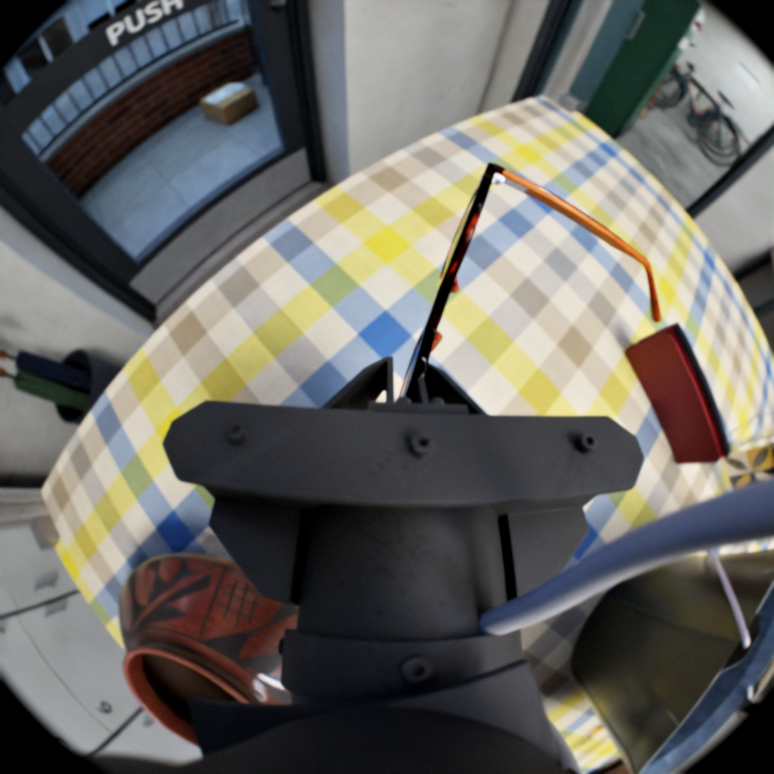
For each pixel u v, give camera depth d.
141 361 0.319
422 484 0.058
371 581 0.059
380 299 0.351
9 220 0.303
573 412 0.336
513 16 0.686
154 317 1.113
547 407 0.335
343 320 0.343
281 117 0.882
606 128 1.617
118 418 0.301
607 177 0.441
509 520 0.084
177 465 0.056
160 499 0.286
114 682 0.339
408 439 0.065
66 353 0.648
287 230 0.365
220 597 0.185
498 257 0.374
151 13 0.225
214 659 0.143
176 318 0.333
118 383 0.310
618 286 0.381
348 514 0.072
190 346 0.327
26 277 0.388
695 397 0.265
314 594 0.062
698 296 0.400
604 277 0.382
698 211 0.797
